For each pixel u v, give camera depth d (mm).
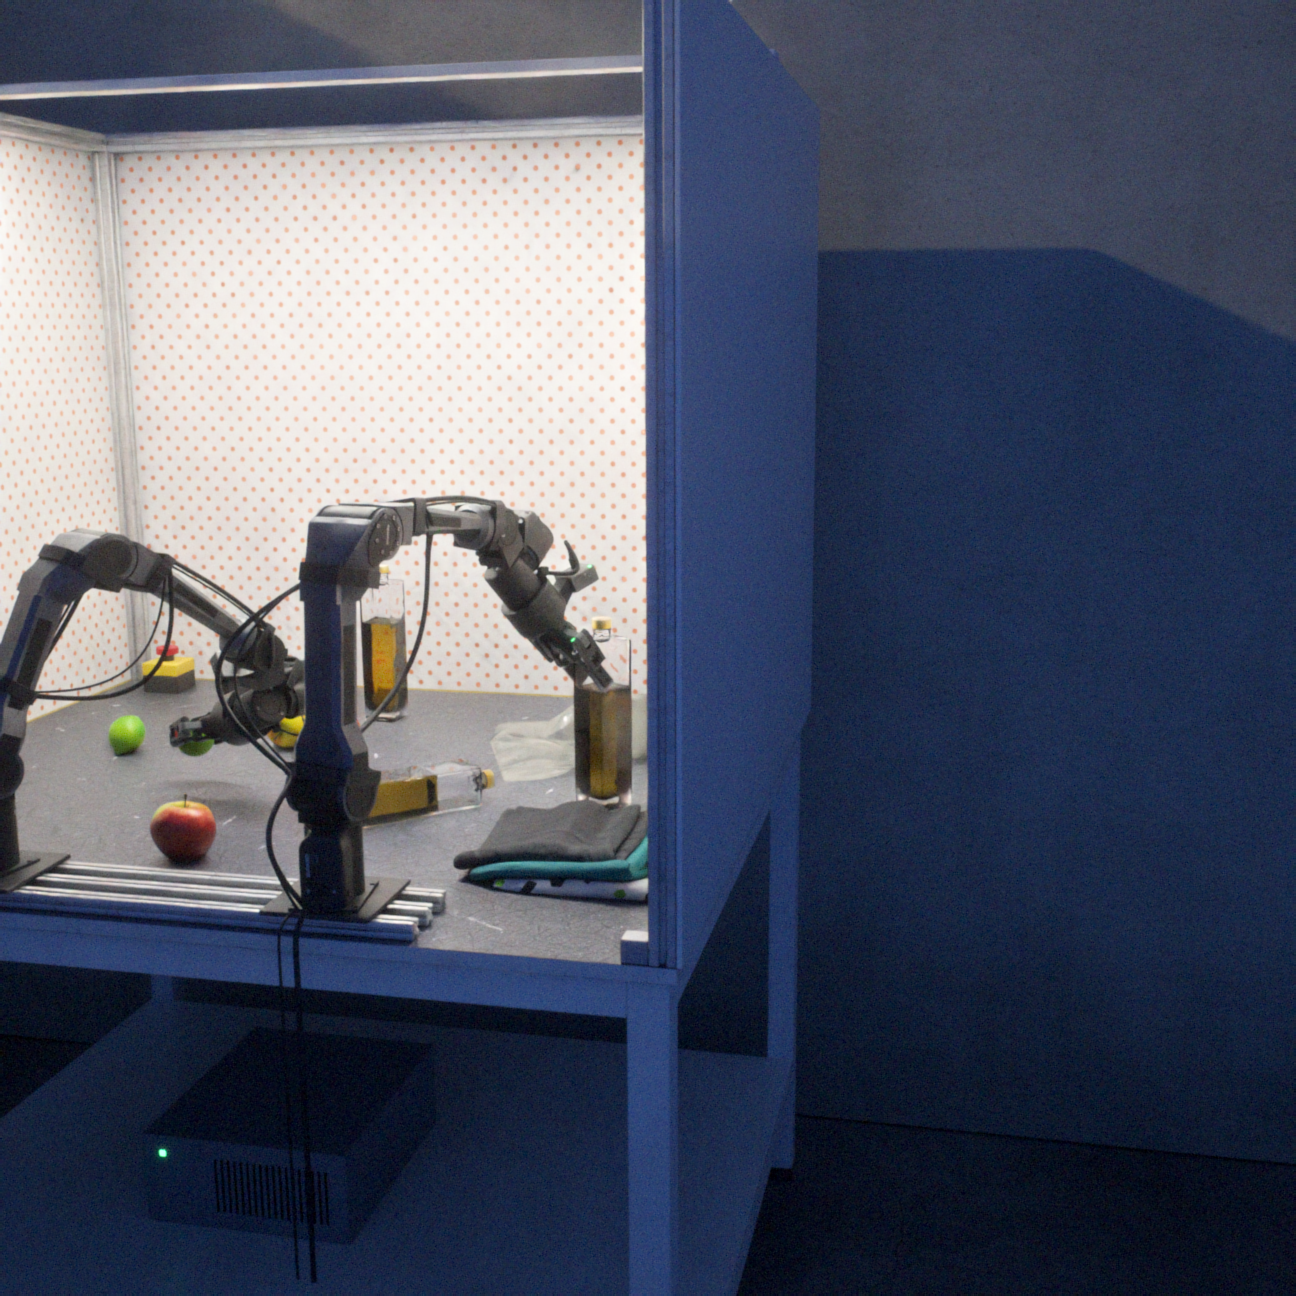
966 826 2857
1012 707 2795
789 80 2125
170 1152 2246
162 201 2762
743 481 1868
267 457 2815
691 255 1504
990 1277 2530
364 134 2634
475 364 2695
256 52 2854
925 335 2699
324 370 2758
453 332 2692
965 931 2897
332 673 1674
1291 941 2771
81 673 2774
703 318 1577
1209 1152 2880
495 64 2109
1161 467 2659
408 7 2778
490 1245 2209
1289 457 2612
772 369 2071
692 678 1593
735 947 3002
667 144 1437
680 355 1473
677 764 1555
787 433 2245
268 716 2086
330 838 1676
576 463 2690
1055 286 2637
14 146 2530
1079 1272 2541
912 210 2663
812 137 2400
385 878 1793
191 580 2898
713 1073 2712
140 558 1891
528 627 2013
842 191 2681
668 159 1439
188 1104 2333
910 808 2872
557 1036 3122
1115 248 2605
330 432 2779
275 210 2719
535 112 2767
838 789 2895
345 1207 2199
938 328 2692
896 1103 2994
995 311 2666
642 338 2621
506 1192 2344
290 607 2864
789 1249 2610
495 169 2619
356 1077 2413
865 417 2749
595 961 1620
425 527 1801
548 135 2559
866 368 2732
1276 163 2527
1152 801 2775
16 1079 3222
